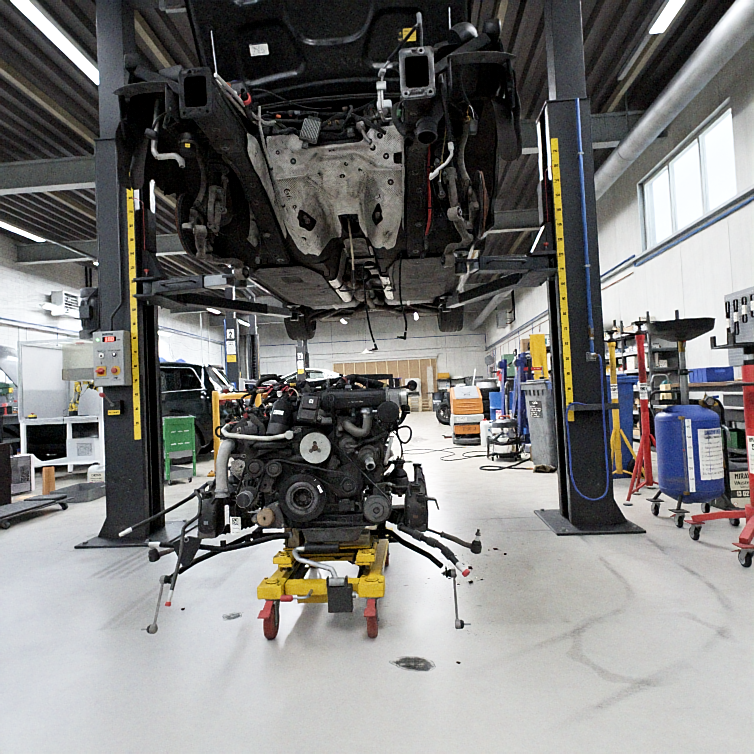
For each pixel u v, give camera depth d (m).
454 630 2.086
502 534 3.430
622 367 8.634
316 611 2.334
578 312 3.545
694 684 1.639
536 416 6.247
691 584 2.442
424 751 1.391
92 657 2.002
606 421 3.511
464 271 3.425
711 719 1.467
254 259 3.557
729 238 6.332
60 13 5.610
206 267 16.143
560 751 1.367
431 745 1.413
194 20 3.143
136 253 3.787
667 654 1.827
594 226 3.554
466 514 4.030
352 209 3.563
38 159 8.656
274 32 3.211
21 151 8.529
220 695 1.702
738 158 6.088
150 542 2.209
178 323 21.332
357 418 2.235
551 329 3.783
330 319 6.494
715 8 5.997
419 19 2.460
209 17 3.135
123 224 3.797
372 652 1.939
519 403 7.940
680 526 3.371
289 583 2.131
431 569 2.817
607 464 3.314
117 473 3.745
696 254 7.076
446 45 2.321
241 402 2.453
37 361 7.313
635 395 9.262
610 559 2.843
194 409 8.258
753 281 5.929
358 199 3.457
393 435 12.041
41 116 7.422
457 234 3.390
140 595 2.633
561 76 3.659
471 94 2.629
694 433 3.397
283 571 2.283
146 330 3.971
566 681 1.689
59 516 4.672
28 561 3.319
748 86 5.851
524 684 1.683
